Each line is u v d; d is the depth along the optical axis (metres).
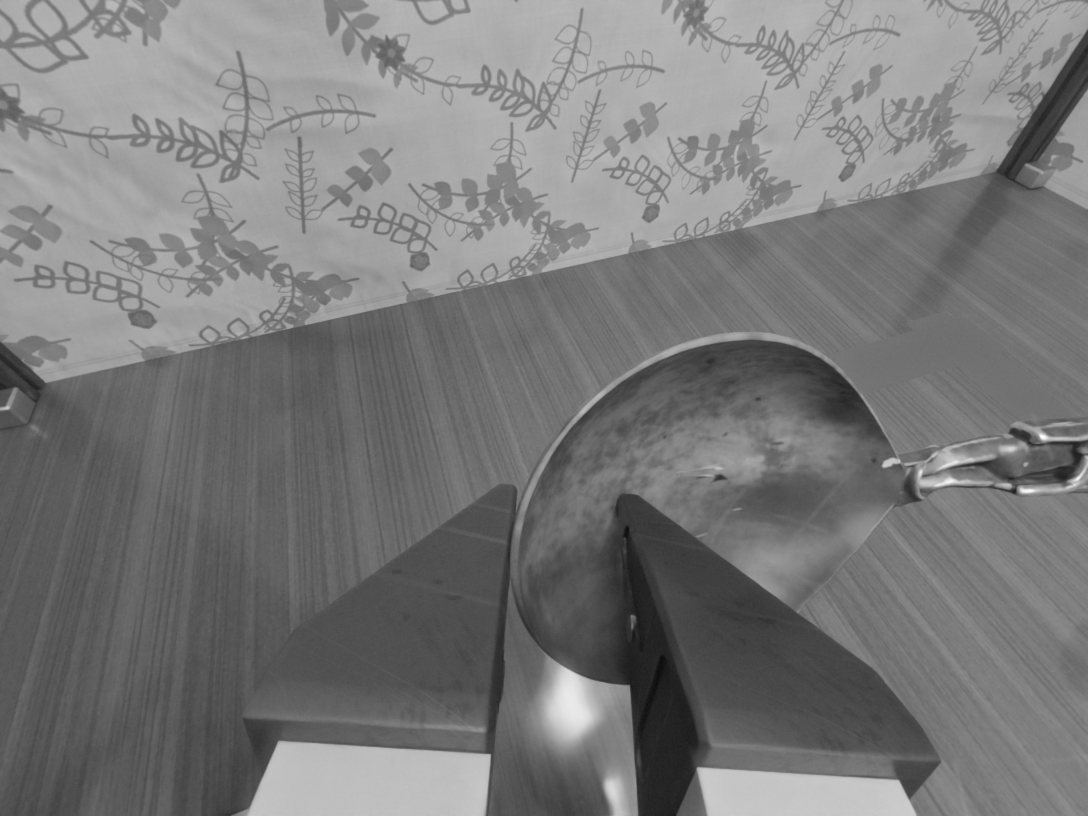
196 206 0.326
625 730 0.233
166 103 0.284
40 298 0.335
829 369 0.105
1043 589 0.268
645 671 0.081
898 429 0.334
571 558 0.108
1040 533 0.288
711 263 0.450
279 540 0.295
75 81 0.266
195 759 0.230
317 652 0.062
